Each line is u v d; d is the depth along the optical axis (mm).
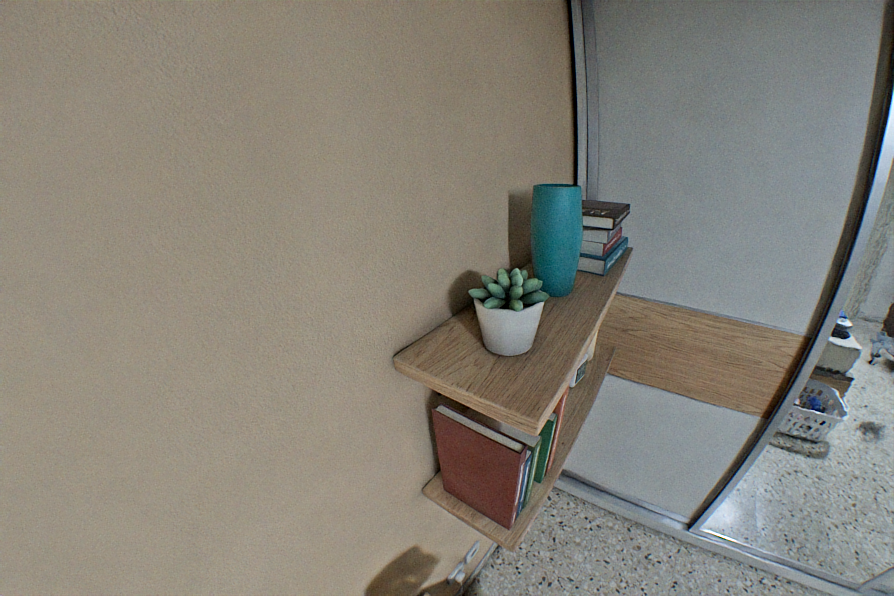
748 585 726
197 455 219
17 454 107
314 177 269
